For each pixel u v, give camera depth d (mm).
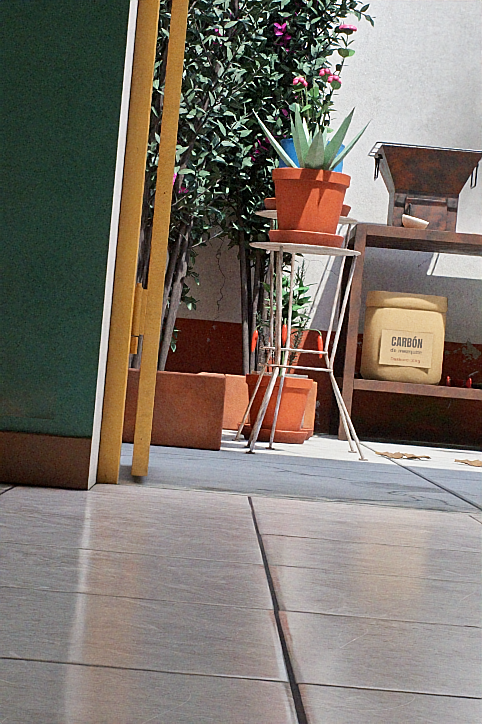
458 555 1952
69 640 1142
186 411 3876
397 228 5182
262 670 1093
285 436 4600
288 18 5397
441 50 5684
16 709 908
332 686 1063
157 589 1435
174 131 2629
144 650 1129
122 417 2587
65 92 2425
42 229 2425
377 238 5279
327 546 1924
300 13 5342
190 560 1671
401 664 1162
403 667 1151
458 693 1072
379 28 5682
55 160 2425
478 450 5364
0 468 2416
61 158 2425
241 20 4139
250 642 1200
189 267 5417
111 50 2426
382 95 5682
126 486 2563
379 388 5181
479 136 5684
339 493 2819
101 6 2426
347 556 1834
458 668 1166
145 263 4200
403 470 3739
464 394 5183
